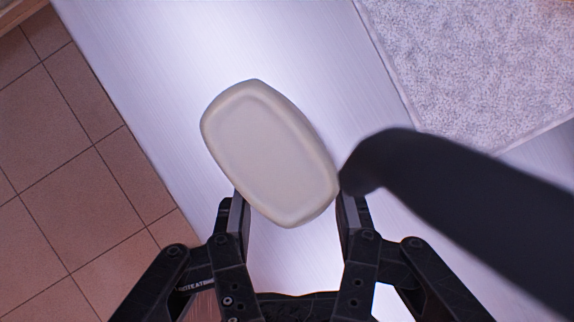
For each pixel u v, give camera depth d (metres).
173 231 1.232
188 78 0.351
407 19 0.339
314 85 0.349
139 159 1.216
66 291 1.256
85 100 1.204
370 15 0.340
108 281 1.250
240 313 0.127
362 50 0.346
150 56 0.350
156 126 0.355
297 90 0.350
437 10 0.338
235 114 0.169
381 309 0.365
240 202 0.188
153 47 0.349
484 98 0.343
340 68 0.348
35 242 1.244
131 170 1.219
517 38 0.339
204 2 0.345
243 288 0.136
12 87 1.205
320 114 0.351
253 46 0.348
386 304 0.365
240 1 0.345
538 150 0.350
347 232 0.172
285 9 0.345
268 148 0.172
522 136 0.346
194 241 1.234
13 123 1.214
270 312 0.134
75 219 1.235
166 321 0.146
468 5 0.337
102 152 1.216
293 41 0.347
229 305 0.129
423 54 0.341
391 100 0.349
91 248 1.242
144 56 0.350
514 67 0.341
